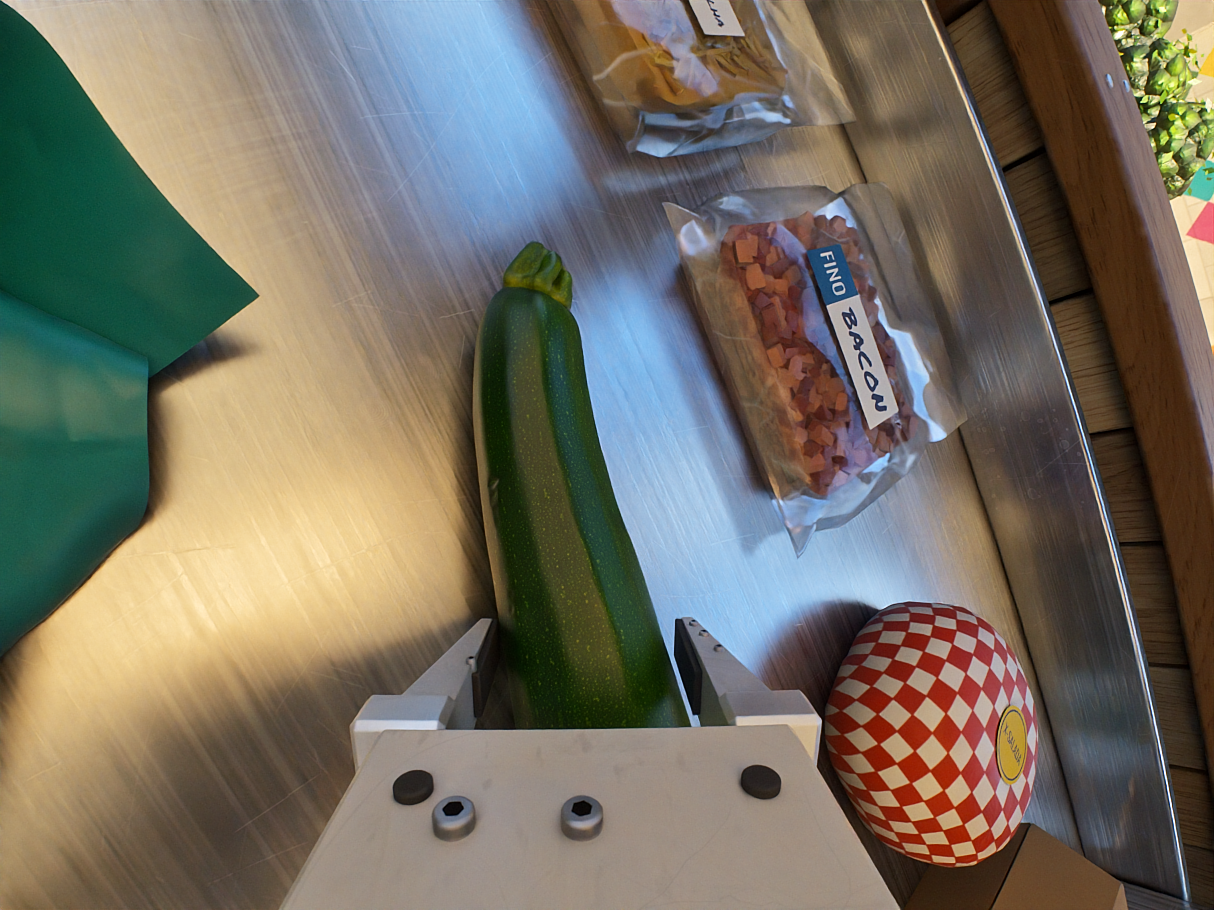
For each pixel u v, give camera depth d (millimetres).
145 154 136
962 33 315
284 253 154
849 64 317
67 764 114
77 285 115
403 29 182
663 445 222
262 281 150
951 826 215
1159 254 291
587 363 207
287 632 143
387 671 156
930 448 342
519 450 150
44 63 96
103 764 118
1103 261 302
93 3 131
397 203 174
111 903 115
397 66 179
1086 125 280
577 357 164
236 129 149
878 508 301
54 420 102
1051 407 317
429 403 172
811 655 256
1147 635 380
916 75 294
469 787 82
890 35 294
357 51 172
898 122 312
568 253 208
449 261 181
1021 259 297
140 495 117
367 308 165
